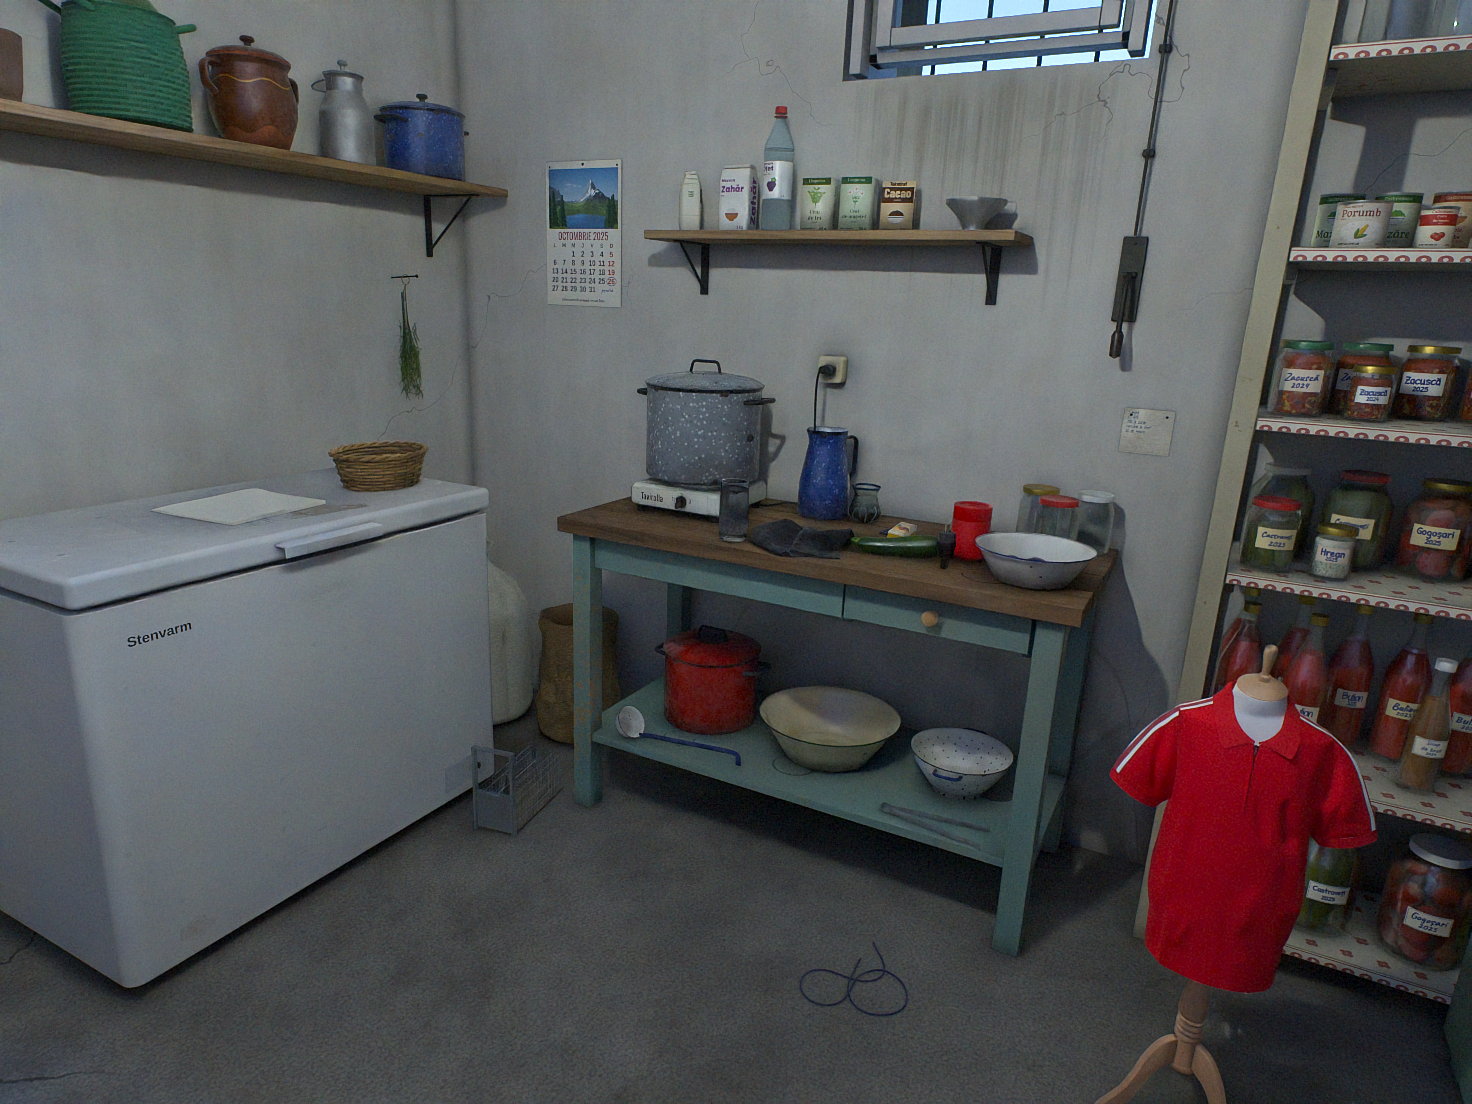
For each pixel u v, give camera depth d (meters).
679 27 2.434
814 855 2.327
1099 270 2.087
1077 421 2.181
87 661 1.576
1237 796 1.386
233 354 2.329
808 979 1.901
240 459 2.392
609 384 2.793
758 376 2.551
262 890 1.961
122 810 1.669
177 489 2.261
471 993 1.828
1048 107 2.064
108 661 1.603
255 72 2.062
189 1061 1.646
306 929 1.991
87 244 2.002
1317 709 1.845
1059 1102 1.631
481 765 2.516
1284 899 1.407
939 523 2.389
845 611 2.017
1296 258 1.646
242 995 1.802
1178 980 1.942
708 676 2.405
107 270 2.045
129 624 1.624
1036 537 2.002
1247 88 1.885
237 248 2.294
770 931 2.041
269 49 2.283
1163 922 1.503
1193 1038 1.562
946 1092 1.642
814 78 2.296
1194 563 2.129
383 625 2.132
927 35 2.161
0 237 1.864
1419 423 1.728
